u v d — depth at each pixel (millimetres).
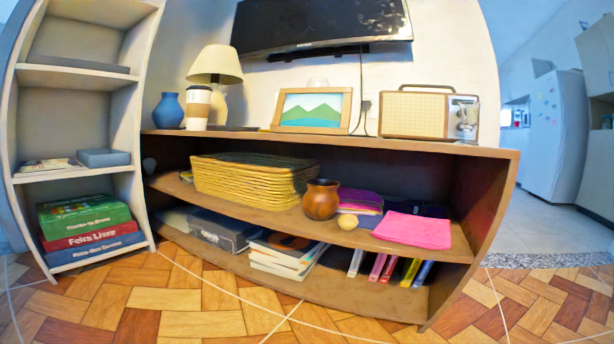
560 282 248
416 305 351
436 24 539
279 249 540
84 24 492
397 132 429
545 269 356
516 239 648
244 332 331
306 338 318
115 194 742
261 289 519
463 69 530
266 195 529
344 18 607
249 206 554
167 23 820
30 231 318
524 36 1523
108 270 470
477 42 483
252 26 788
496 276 435
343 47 715
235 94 977
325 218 472
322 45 663
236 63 700
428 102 390
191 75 691
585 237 407
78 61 399
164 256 635
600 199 488
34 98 431
